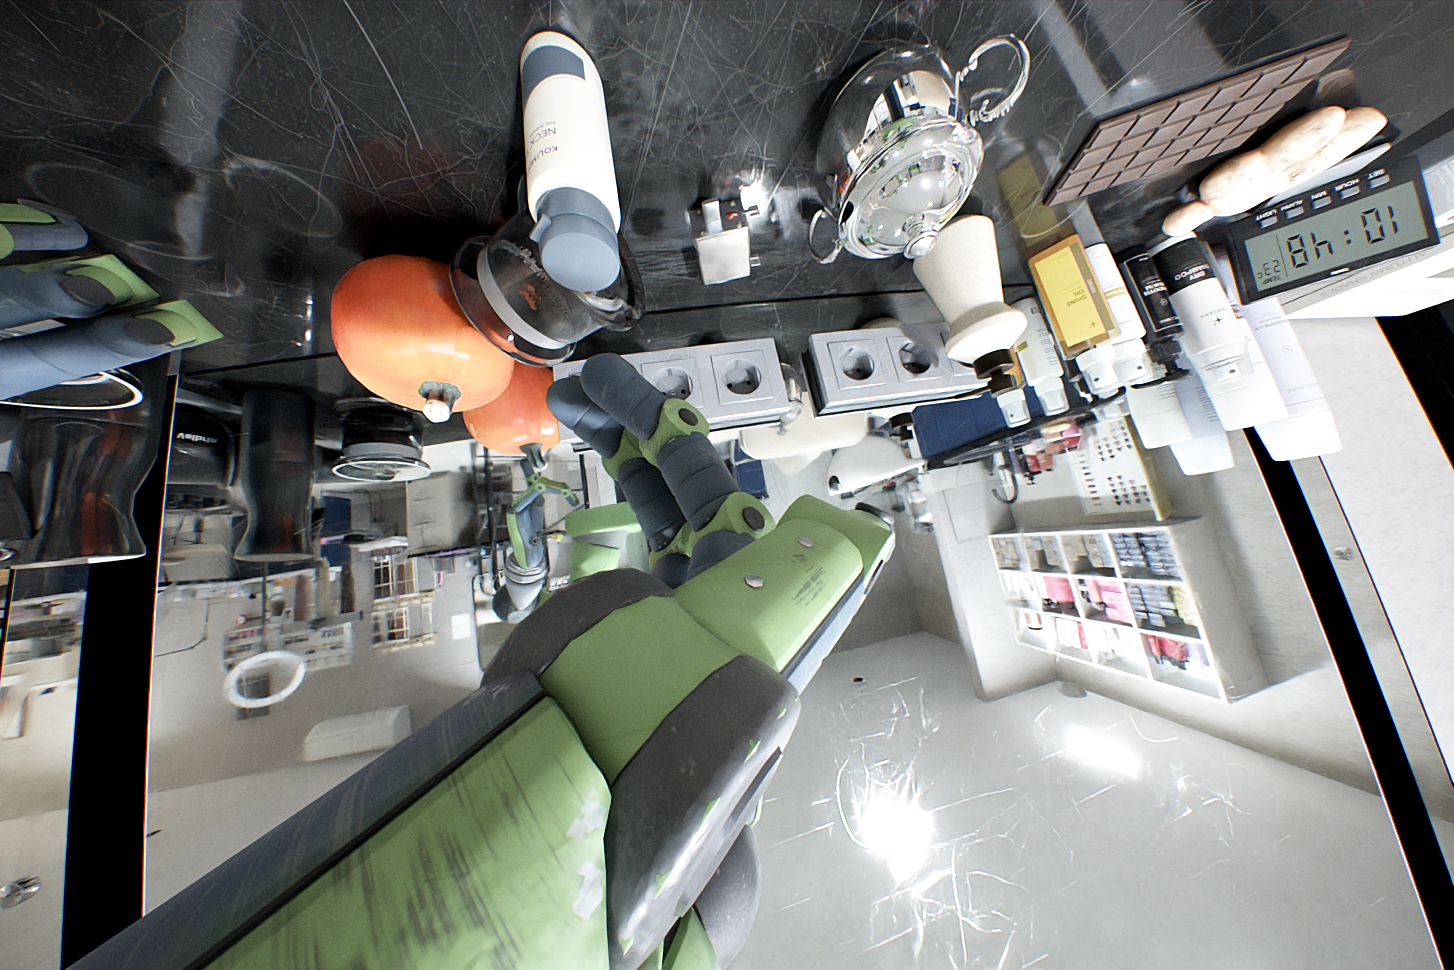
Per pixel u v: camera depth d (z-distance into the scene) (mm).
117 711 253
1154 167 270
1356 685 371
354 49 143
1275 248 333
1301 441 364
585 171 140
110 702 254
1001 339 289
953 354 320
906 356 380
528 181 144
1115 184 282
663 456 83
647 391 84
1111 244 372
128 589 270
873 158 177
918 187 178
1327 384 500
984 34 178
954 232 296
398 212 215
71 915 226
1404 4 183
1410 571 450
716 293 354
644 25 156
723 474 80
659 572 84
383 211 212
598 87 163
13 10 112
